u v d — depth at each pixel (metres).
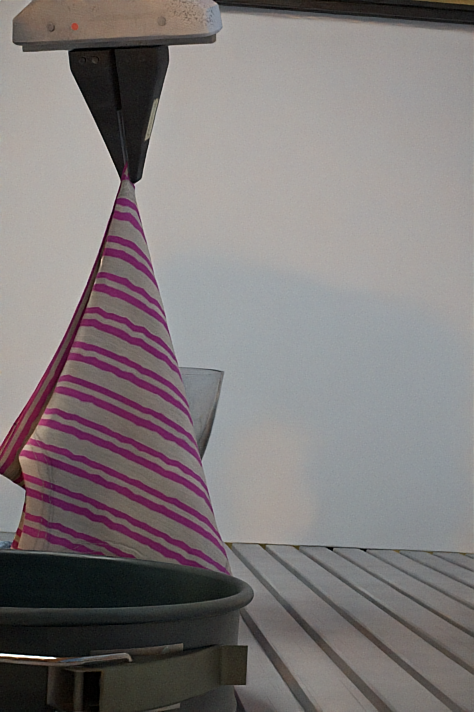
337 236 1.808
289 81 1.810
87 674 0.632
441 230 1.820
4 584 0.875
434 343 1.814
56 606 0.873
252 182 1.801
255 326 1.795
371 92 1.819
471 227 1.823
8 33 1.782
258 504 1.786
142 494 0.989
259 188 1.802
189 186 1.794
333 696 0.809
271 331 1.796
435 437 1.809
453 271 1.819
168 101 1.796
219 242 1.795
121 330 1.000
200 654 0.667
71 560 0.873
